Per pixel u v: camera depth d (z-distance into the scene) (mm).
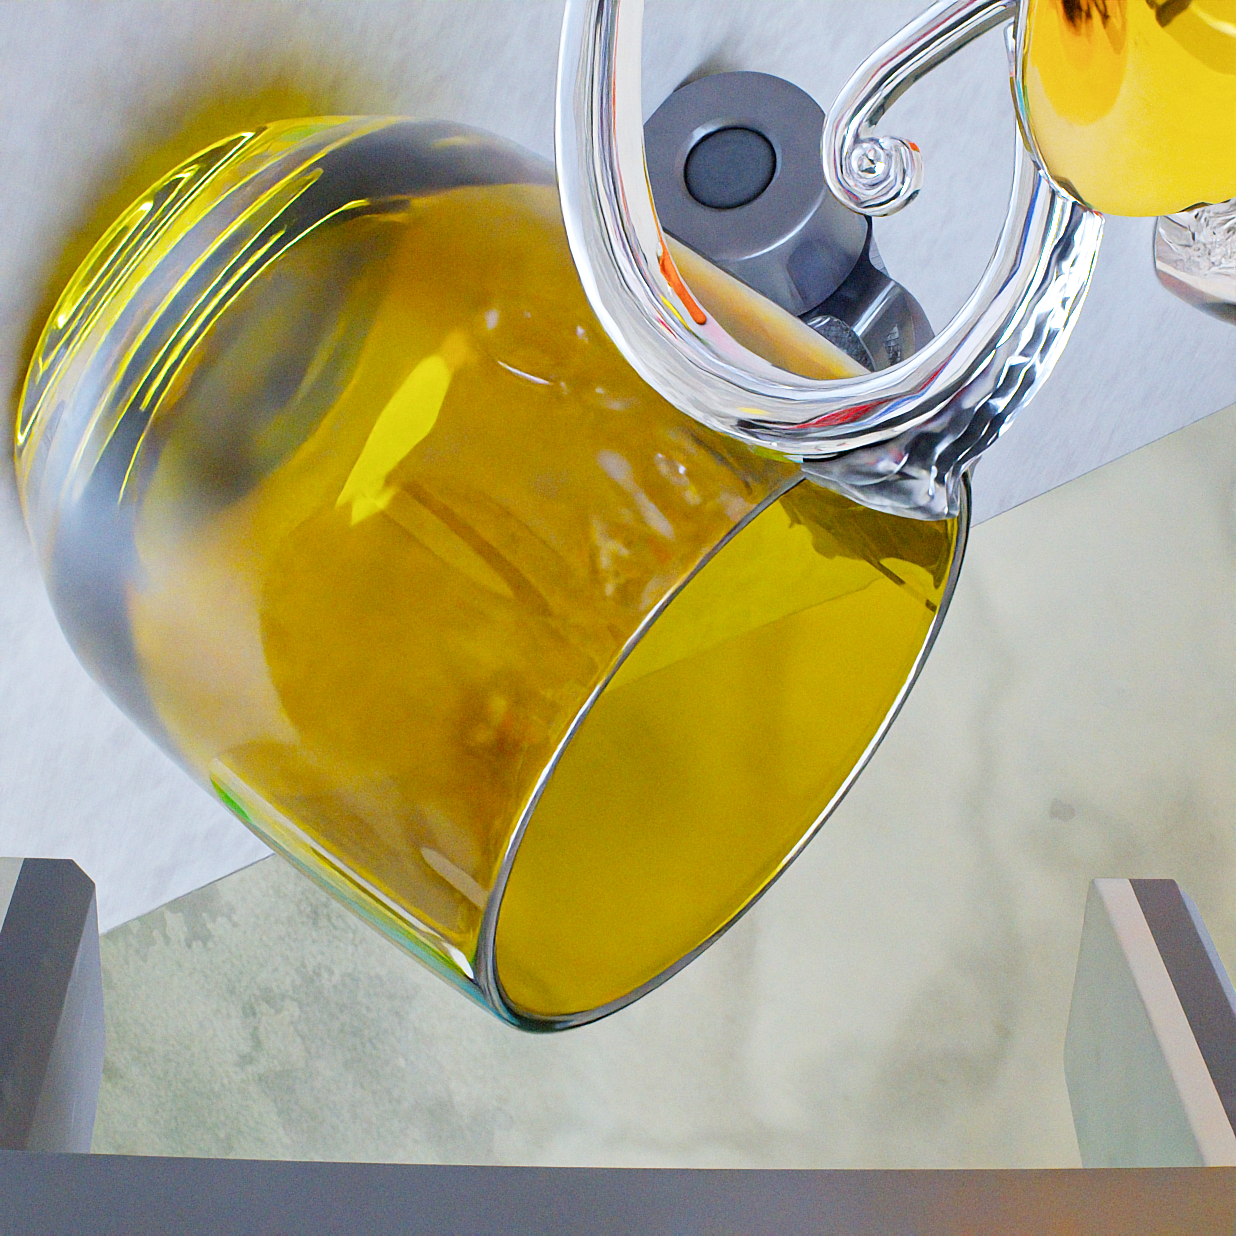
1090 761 888
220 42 317
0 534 338
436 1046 1106
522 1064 1079
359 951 1118
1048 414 573
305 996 1145
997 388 246
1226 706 853
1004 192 498
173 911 1182
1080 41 228
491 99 364
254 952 1155
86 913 239
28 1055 215
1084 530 867
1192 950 236
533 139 377
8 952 228
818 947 975
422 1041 1110
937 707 918
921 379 248
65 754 375
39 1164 182
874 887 954
